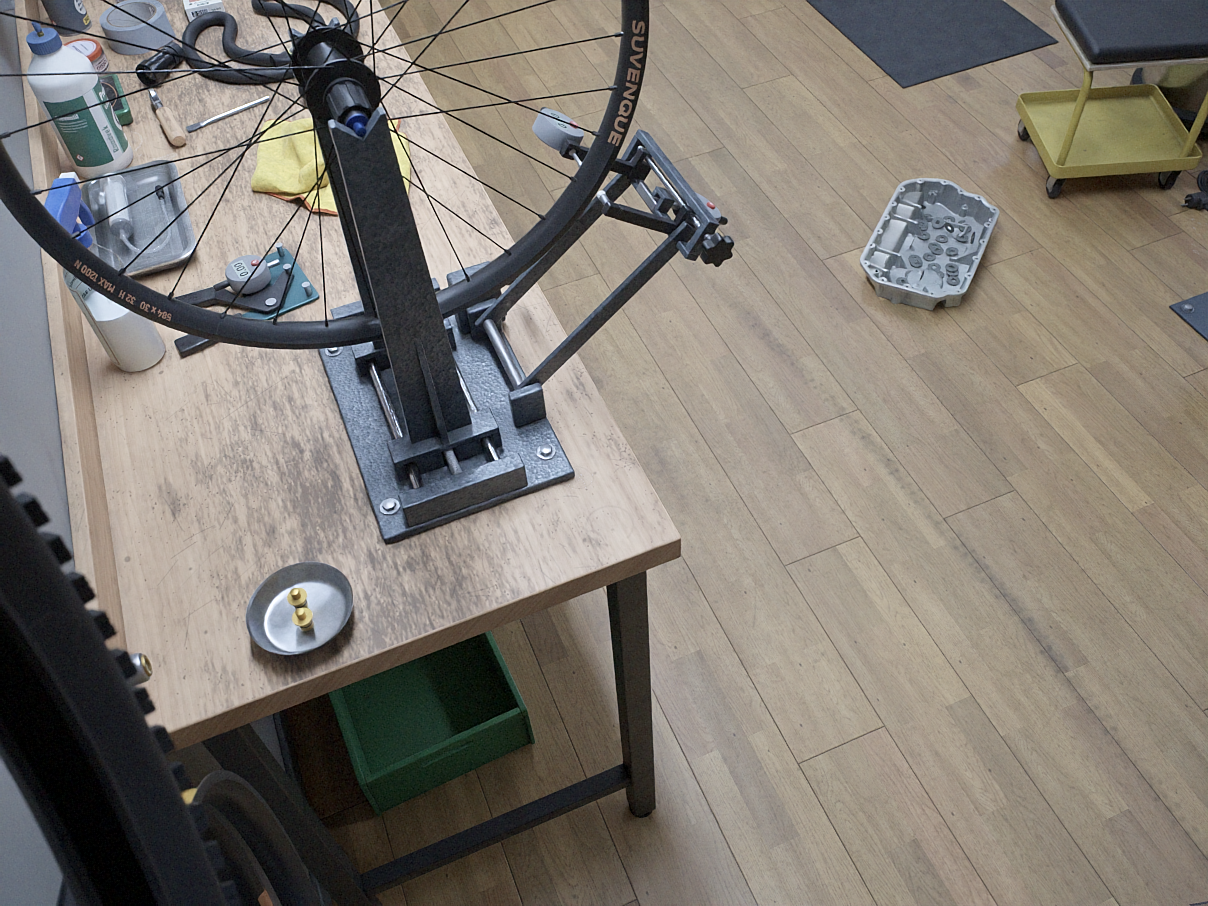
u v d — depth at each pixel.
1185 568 2.073
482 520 1.169
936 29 3.348
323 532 1.169
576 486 1.192
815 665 1.981
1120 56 2.463
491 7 3.582
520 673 2.001
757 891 1.730
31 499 0.420
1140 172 2.701
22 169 1.466
